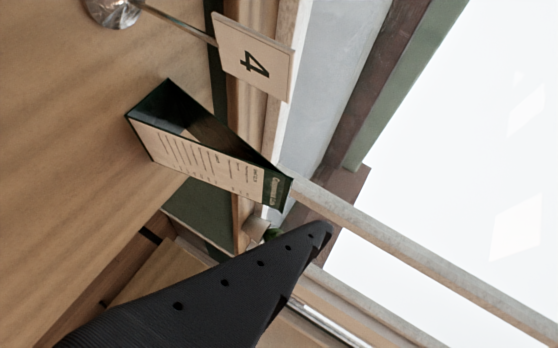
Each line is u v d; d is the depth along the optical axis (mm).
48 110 236
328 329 2257
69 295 389
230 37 199
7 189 237
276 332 2591
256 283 57
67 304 395
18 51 195
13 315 313
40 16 196
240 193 388
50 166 264
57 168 272
